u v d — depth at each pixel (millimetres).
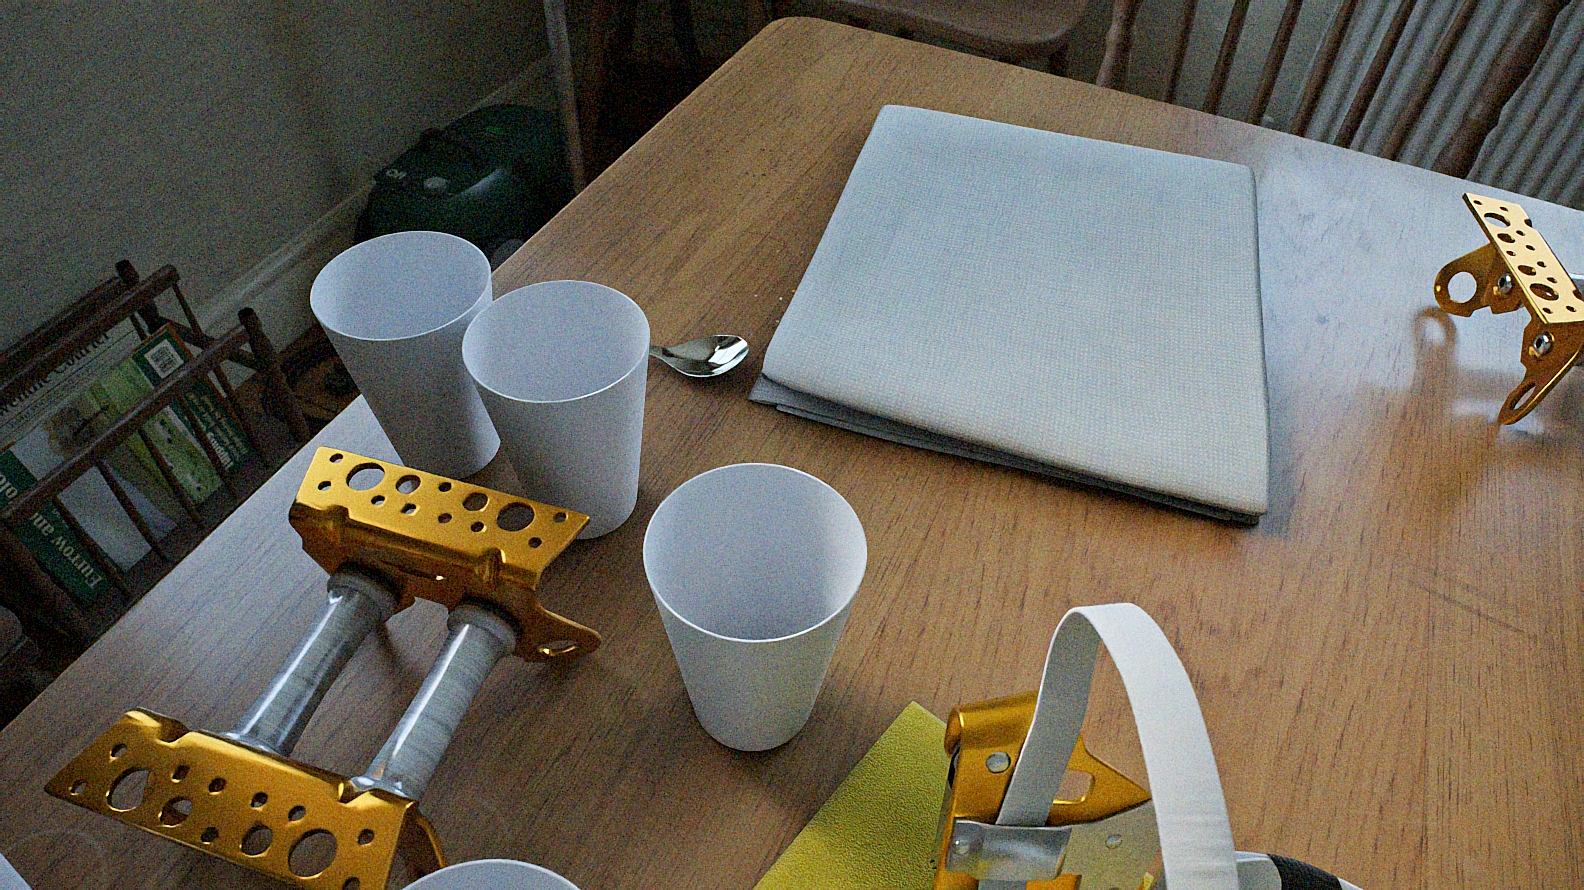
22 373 1109
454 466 483
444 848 372
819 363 521
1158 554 479
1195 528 491
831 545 374
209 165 1426
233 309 1533
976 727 320
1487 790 402
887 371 522
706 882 368
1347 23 946
